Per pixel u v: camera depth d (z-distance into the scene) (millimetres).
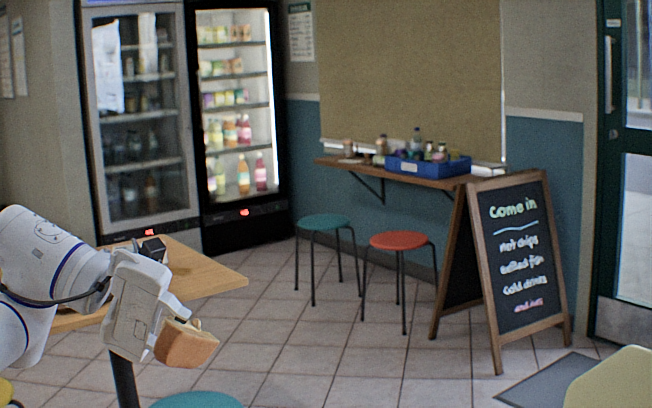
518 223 2964
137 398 2274
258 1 4608
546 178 3067
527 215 2995
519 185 2987
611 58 2779
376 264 4433
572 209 3104
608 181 2912
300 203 5093
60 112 3880
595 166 2955
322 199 4842
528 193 3009
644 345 2866
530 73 3167
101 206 4185
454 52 3531
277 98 4829
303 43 4687
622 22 2698
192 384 2915
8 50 5033
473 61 3433
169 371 3044
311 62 4659
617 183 2873
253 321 3604
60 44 3807
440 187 3282
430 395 2729
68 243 950
